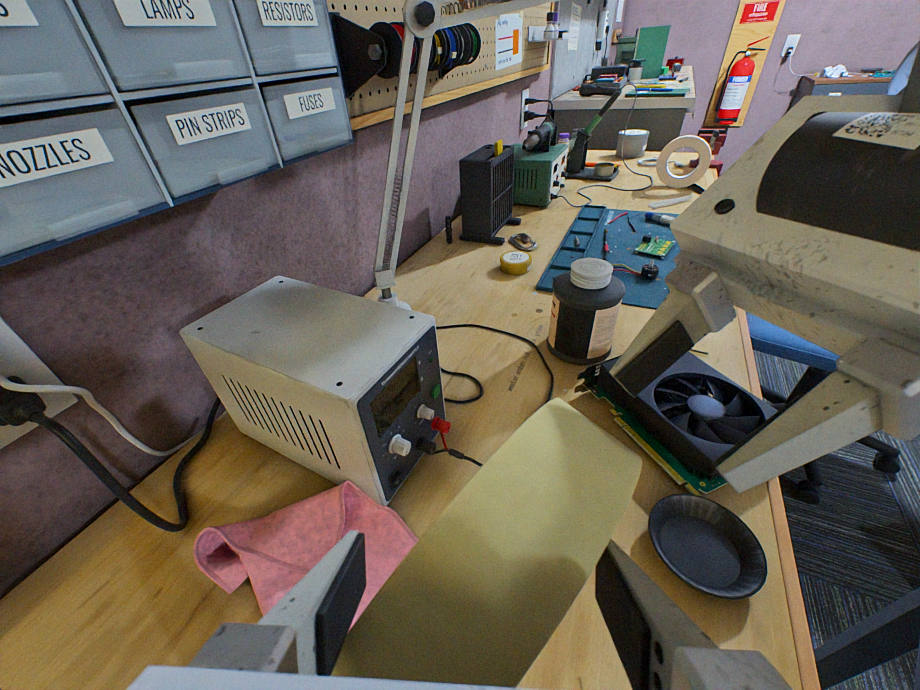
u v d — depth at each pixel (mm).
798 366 1545
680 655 68
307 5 323
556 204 1036
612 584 98
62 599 334
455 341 587
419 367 357
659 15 2853
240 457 441
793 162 116
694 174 1039
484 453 423
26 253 207
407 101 693
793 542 1029
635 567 98
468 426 455
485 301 672
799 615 290
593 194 1080
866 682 805
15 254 204
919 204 92
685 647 69
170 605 324
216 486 413
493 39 951
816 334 122
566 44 1612
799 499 1112
